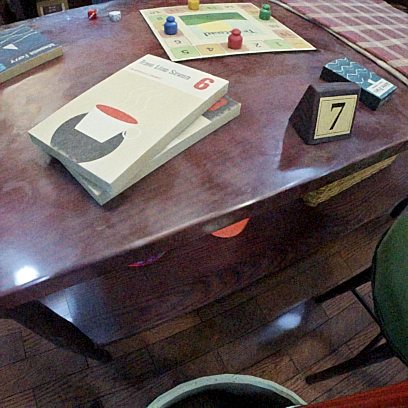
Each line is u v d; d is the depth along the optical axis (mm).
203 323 715
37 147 278
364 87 345
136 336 684
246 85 358
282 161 279
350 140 306
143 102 278
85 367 626
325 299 697
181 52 398
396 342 328
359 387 616
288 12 561
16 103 324
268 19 504
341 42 482
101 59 390
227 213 244
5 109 317
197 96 288
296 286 783
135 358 651
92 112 267
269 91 353
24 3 1402
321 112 274
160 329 699
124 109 271
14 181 250
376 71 422
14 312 265
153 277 607
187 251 648
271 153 285
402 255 365
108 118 262
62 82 352
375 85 352
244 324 717
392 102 367
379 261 396
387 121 336
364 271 546
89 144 241
